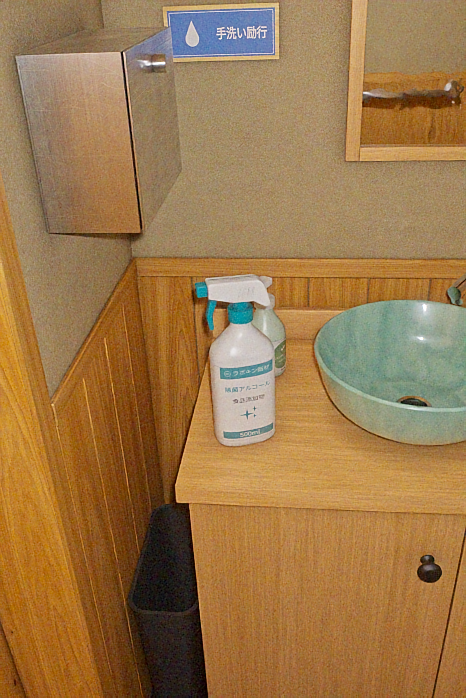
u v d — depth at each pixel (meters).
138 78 0.747
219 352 0.904
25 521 0.865
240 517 0.957
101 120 0.730
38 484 0.828
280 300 1.217
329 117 1.050
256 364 0.911
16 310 0.713
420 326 1.105
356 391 0.885
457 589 0.988
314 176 1.100
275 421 0.990
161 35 0.857
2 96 0.683
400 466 0.928
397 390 1.062
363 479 0.909
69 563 0.898
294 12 0.978
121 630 1.159
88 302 0.968
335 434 0.995
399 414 0.863
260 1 0.976
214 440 0.994
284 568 1.002
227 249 1.182
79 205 0.784
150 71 0.802
